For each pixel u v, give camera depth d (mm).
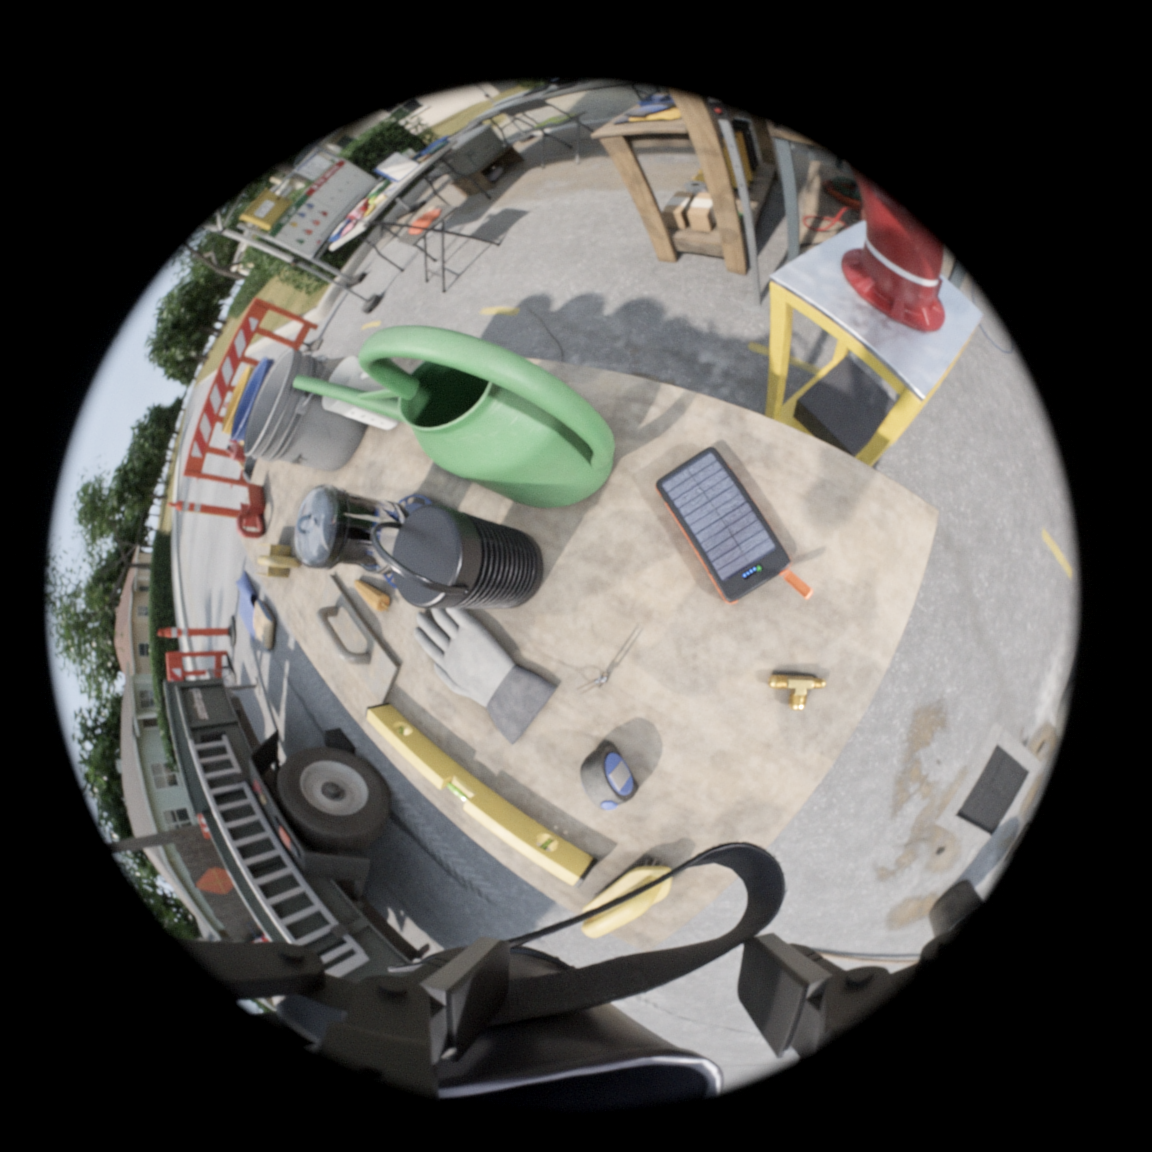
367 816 1477
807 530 343
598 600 448
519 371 220
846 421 669
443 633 532
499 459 330
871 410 632
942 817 646
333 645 585
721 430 384
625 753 427
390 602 613
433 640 550
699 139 383
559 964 84
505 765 501
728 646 380
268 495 958
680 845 388
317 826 1245
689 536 377
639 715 421
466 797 481
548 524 479
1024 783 399
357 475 683
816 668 335
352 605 657
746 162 639
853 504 317
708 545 368
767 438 360
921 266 149
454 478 554
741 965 52
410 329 196
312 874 1099
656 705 413
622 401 438
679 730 400
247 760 1491
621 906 339
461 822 540
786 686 335
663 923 385
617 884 385
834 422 685
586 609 454
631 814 419
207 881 2685
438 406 419
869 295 279
